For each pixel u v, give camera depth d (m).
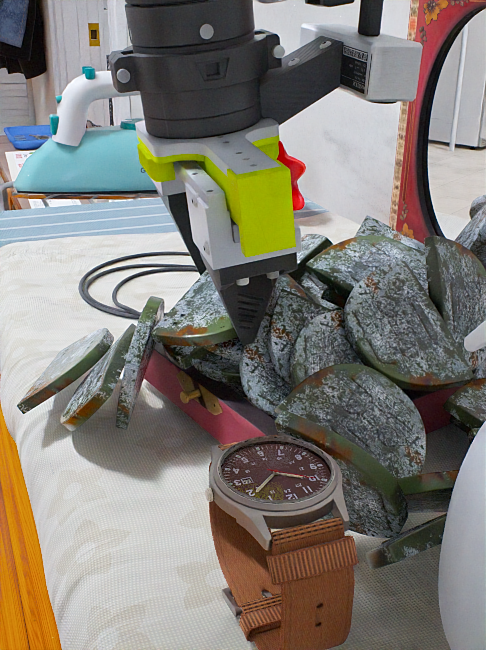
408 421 0.364
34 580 1.570
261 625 0.283
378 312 0.386
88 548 0.341
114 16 1.787
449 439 0.428
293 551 0.247
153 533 0.348
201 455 0.409
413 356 0.375
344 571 0.251
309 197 1.032
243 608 0.291
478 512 0.236
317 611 0.251
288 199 0.298
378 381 0.367
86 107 0.893
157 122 0.350
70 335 0.537
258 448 0.288
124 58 0.336
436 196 0.511
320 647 0.262
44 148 0.902
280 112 0.367
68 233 0.756
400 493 0.296
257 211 0.297
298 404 0.353
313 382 0.359
